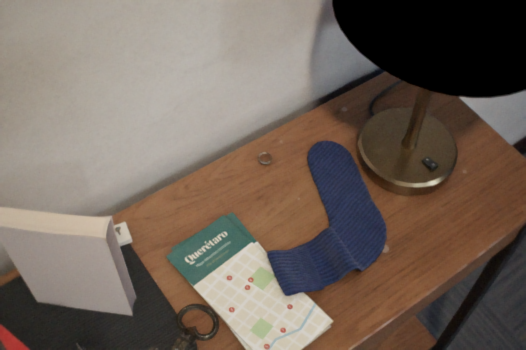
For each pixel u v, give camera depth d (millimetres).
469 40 613
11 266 871
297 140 984
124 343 786
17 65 644
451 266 868
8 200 777
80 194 857
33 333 787
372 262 866
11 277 835
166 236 881
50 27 637
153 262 858
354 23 688
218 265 849
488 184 949
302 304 820
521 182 953
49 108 715
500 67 637
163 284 840
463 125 1014
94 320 801
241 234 877
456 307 1704
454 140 965
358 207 914
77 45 677
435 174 923
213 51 818
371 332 810
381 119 979
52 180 803
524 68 648
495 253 1023
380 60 680
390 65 674
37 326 792
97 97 751
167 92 821
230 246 866
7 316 798
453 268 866
